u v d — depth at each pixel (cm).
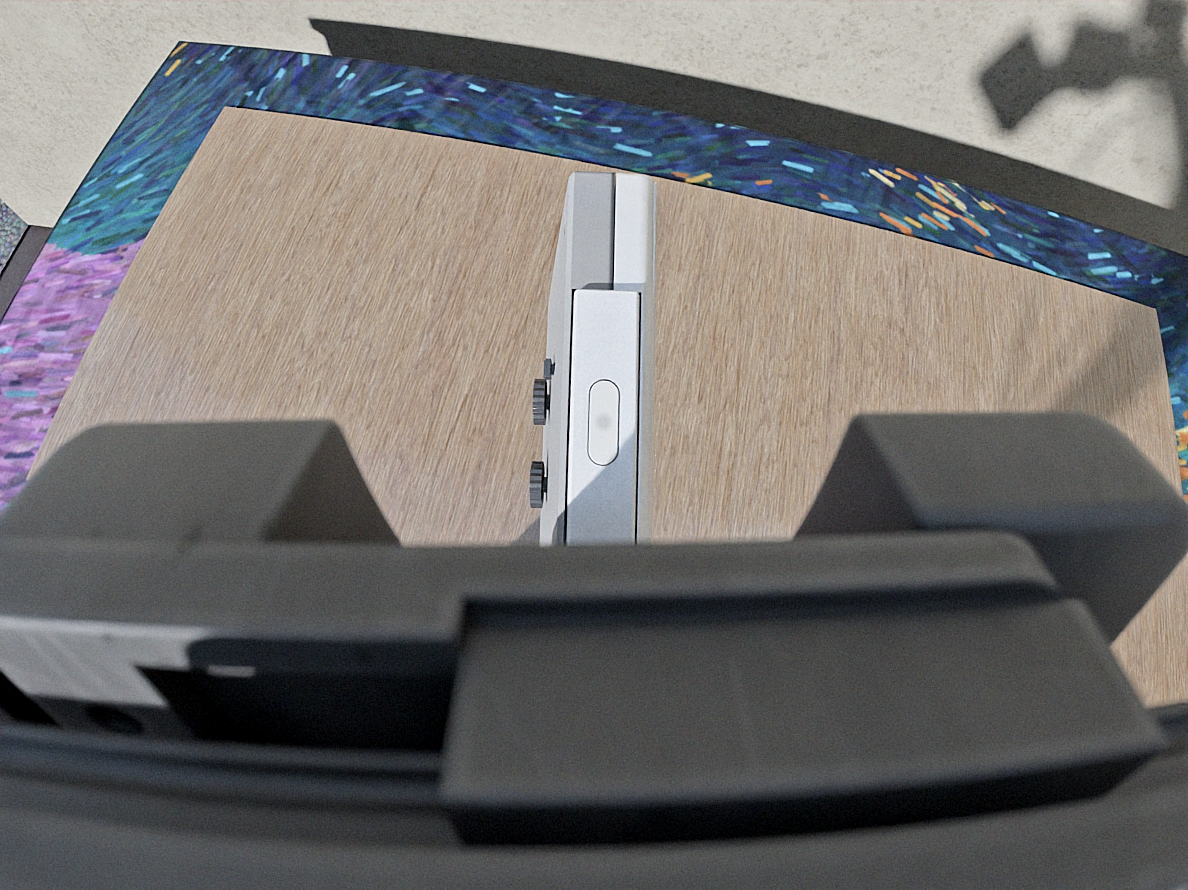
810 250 64.5
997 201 69.8
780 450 56.7
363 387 55.9
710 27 75.6
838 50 74.9
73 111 104.4
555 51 82.8
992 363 61.6
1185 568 55.6
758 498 55.0
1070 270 67.2
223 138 64.7
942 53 71.9
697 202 65.5
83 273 58.3
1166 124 71.6
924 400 59.5
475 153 65.8
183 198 61.7
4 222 146.3
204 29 85.2
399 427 54.9
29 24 85.1
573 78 86.7
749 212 65.6
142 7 81.7
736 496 54.9
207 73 68.4
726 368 59.1
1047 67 69.7
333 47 86.7
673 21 75.7
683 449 56.1
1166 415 61.4
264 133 65.2
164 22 84.3
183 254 59.3
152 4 81.2
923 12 67.6
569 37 80.4
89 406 53.3
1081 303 65.4
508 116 68.3
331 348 57.0
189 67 68.7
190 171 62.9
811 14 71.2
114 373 54.6
